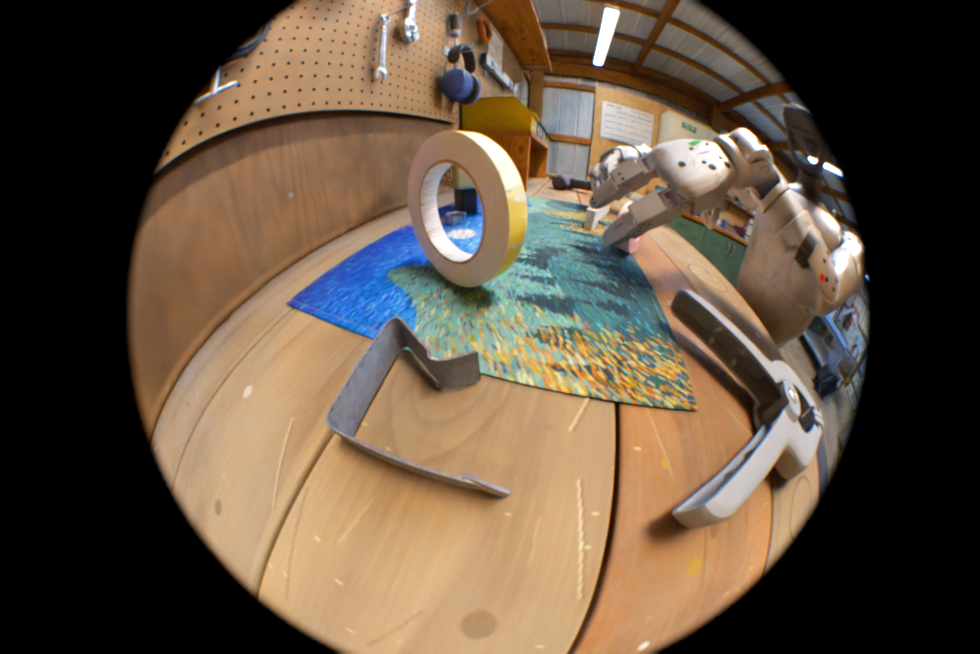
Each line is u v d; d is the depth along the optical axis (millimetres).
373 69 189
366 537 50
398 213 416
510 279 201
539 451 89
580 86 1666
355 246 276
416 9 133
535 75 1633
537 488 76
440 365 98
